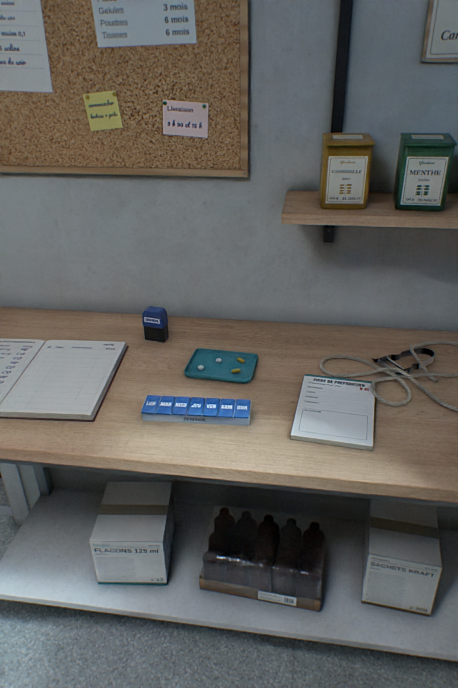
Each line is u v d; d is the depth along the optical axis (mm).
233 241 1368
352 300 1397
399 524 1468
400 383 1201
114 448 1039
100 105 1242
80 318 1492
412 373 1233
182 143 1256
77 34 1179
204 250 1391
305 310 1430
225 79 1177
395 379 1214
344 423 1071
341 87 1151
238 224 1344
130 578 1536
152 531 1491
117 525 1511
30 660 1603
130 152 1284
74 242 1436
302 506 1774
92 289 1497
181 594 1520
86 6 1150
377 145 1208
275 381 1217
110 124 1259
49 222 1419
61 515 1770
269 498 1779
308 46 1136
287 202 1191
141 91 1215
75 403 1136
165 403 1110
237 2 1105
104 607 1493
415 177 1086
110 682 1545
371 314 1408
